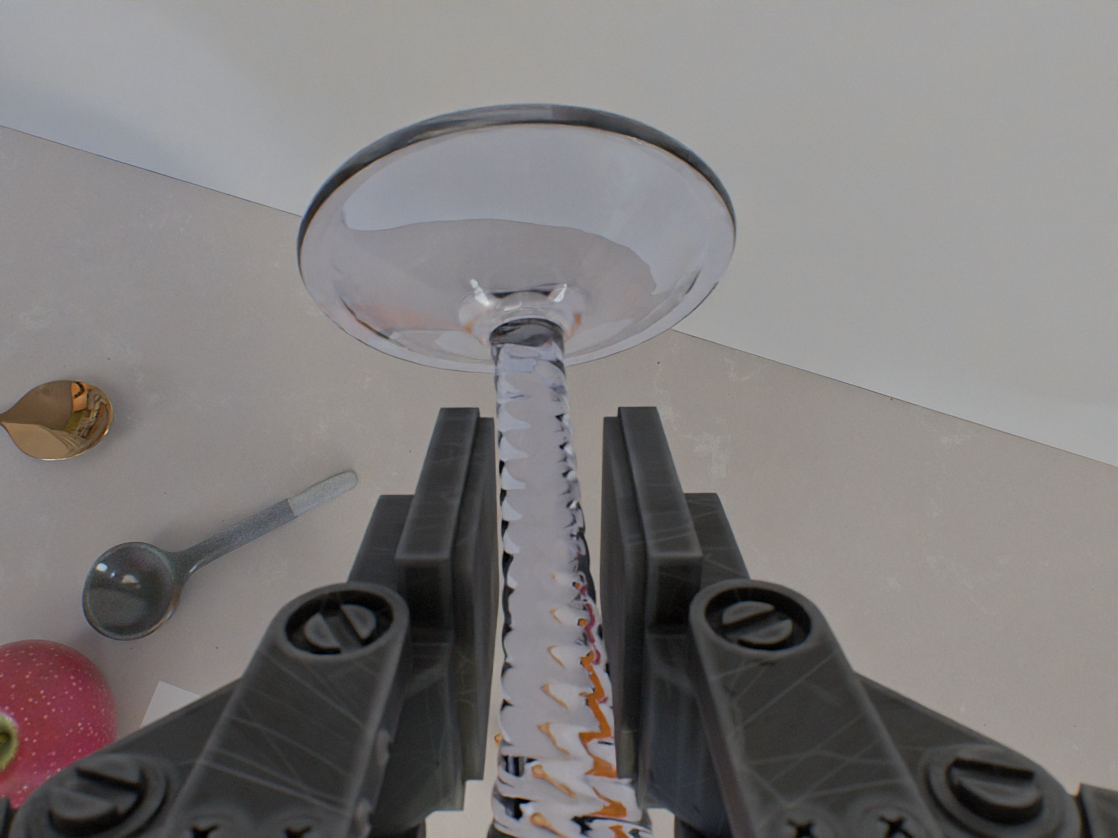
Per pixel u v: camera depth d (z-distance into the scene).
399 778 0.077
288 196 0.439
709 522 0.101
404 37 0.272
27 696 0.346
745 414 0.443
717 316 0.415
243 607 0.416
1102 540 0.433
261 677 0.068
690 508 0.104
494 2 0.242
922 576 0.427
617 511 0.092
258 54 0.310
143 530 0.423
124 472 0.429
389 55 0.285
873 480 0.437
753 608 0.077
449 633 0.082
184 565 0.401
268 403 0.439
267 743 0.061
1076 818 0.062
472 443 0.105
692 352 0.450
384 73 0.297
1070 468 0.441
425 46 0.273
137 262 0.455
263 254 0.457
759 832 0.054
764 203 0.301
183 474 0.430
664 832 0.397
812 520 0.432
